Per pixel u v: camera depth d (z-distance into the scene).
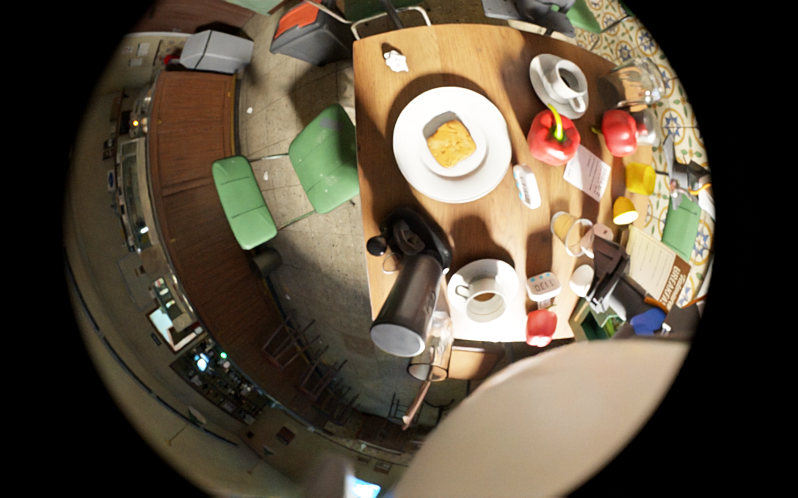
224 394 1.997
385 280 0.410
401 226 0.301
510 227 0.283
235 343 1.349
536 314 0.274
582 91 0.119
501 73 0.200
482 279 0.301
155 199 0.685
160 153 0.660
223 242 1.411
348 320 1.692
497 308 0.290
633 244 0.143
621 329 0.075
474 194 0.272
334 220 1.335
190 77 0.651
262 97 1.212
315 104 1.084
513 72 0.191
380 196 0.349
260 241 0.555
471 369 0.796
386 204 0.350
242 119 1.380
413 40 0.223
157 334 1.119
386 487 1.064
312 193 0.769
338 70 0.947
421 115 0.265
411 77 0.255
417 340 0.155
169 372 0.992
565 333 0.287
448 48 0.212
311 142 0.687
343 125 0.624
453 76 0.232
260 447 1.512
